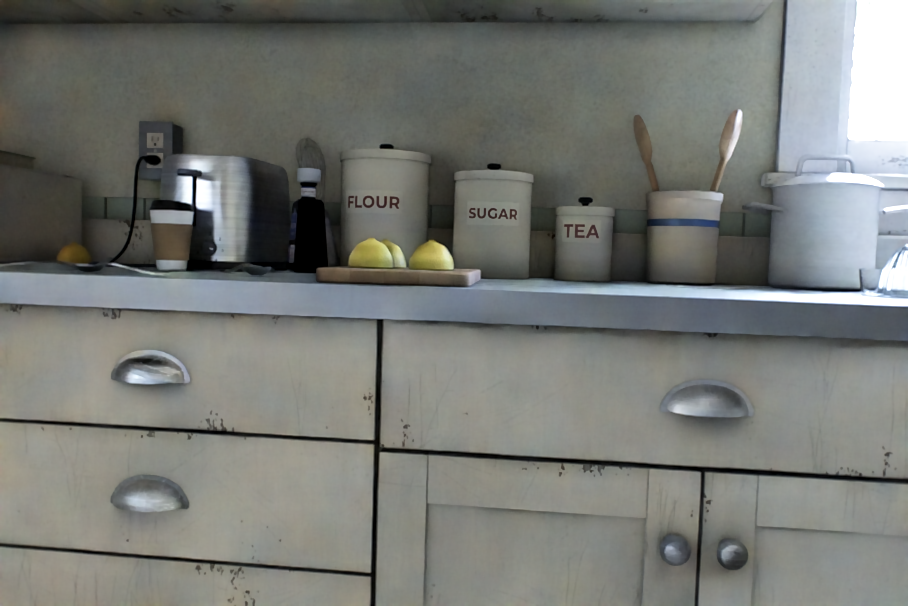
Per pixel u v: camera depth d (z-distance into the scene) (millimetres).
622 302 865
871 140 1510
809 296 997
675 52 1452
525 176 1342
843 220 1225
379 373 954
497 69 1492
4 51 1607
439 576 949
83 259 1430
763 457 888
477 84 1498
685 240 1305
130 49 1575
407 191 1339
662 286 1217
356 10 1438
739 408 868
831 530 884
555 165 1490
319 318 939
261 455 958
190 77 1564
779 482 887
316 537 956
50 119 1604
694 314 857
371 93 1523
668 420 897
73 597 999
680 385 891
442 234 1504
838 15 1396
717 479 895
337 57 1527
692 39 1447
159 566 982
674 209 1307
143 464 977
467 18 1465
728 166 1453
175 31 1562
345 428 943
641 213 1477
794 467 884
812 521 886
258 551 966
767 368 881
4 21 1583
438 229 1505
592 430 908
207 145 1568
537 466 919
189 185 1261
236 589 972
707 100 1450
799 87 1411
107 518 987
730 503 895
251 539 966
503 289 913
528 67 1485
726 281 1447
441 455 932
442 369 925
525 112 1491
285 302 910
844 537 890
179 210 1188
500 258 1332
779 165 1423
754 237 1438
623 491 909
